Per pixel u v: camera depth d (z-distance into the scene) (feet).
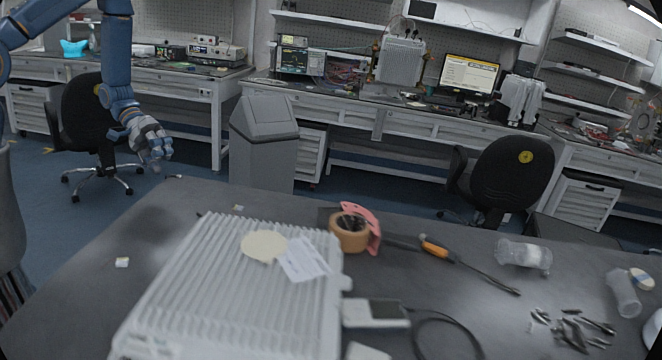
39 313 1.491
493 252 2.665
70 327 1.475
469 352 1.731
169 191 2.799
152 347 1.221
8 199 1.813
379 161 9.930
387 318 1.775
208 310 1.421
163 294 1.431
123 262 1.948
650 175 7.522
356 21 8.465
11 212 1.845
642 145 7.826
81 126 5.934
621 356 1.719
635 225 9.889
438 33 9.052
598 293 2.305
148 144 2.655
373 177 10.294
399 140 10.489
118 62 2.407
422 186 10.214
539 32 7.885
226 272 1.646
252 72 10.337
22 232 1.978
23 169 7.563
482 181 6.081
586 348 1.796
